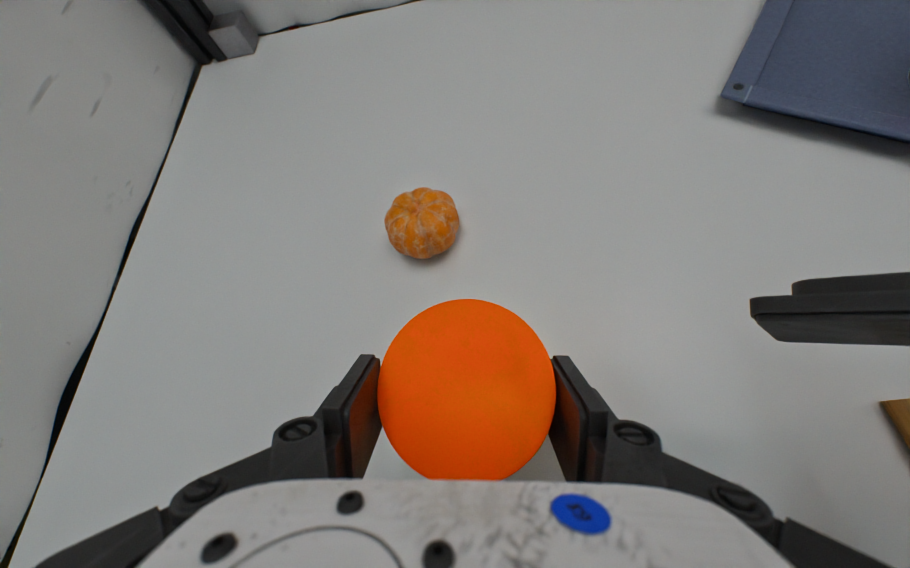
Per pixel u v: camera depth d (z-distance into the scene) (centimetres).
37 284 28.5
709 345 23.0
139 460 26.4
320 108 39.7
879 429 19.7
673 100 31.6
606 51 35.6
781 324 9.9
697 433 21.1
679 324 23.8
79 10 34.1
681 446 21.0
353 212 32.7
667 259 25.8
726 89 28.5
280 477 7.5
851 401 20.5
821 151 27.2
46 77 30.7
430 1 44.6
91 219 33.2
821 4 33.1
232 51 46.2
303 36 46.4
